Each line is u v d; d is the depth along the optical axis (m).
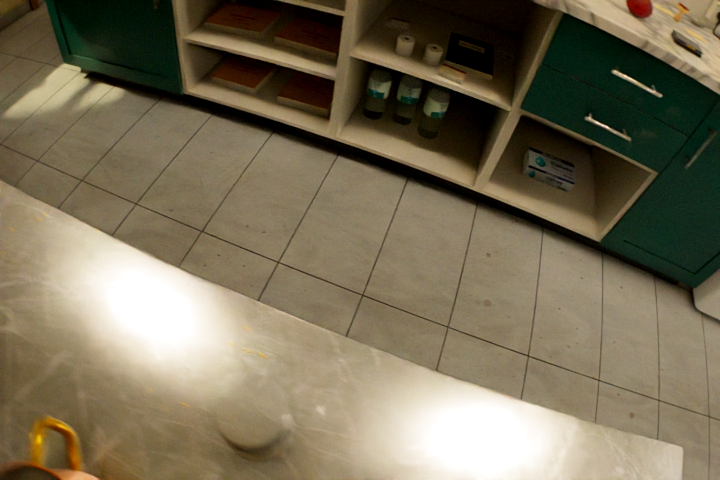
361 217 1.624
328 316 1.382
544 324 1.462
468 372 1.329
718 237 1.304
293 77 1.814
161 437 0.315
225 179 1.645
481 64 1.415
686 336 1.505
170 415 0.326
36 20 2.263
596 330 1.473
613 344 1.446
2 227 0.398
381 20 1.544
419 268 1.530
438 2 1.678
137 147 1.688
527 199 1.636
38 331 0.343
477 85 1.367
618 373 1.379
